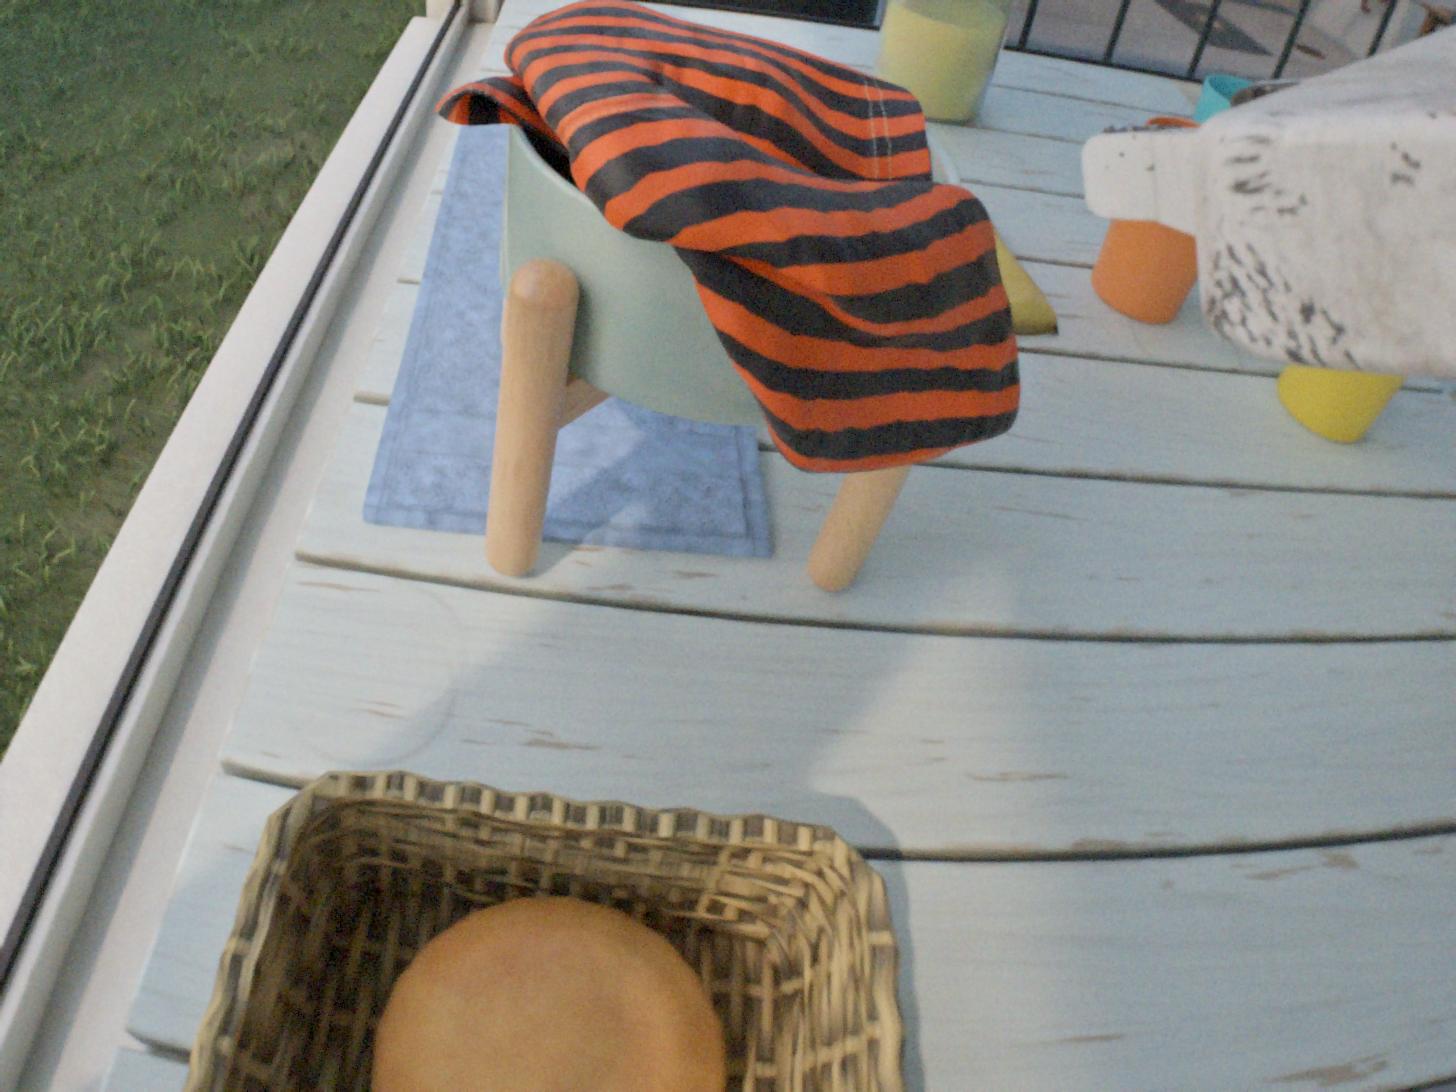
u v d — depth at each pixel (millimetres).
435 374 484
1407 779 282
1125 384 492
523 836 251
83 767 383
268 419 583
